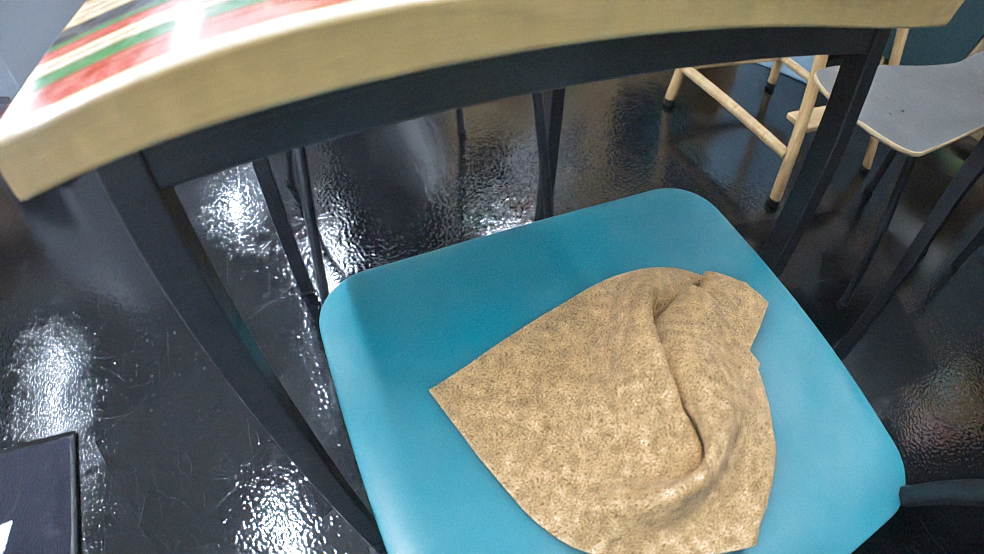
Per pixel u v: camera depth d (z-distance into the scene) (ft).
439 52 0.606
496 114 4.622
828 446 1.125
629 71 0.857
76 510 2.224
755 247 3.570
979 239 3.134
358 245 3.614
